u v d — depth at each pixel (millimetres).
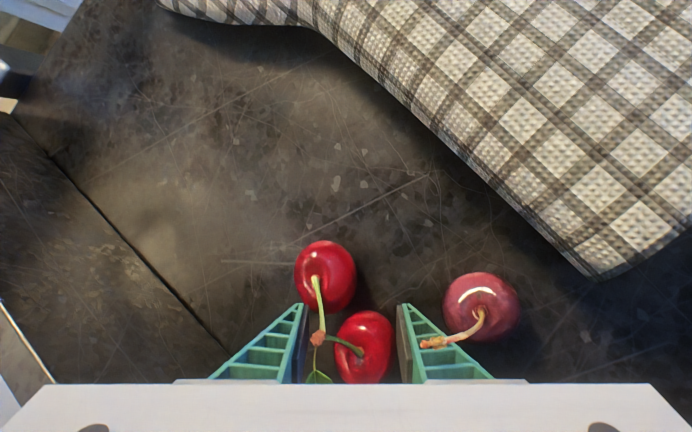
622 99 121
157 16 245
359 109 196
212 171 214
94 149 241
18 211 194
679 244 149
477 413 82
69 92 256
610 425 78
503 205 169
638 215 116
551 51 130
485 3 140
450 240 173
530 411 83
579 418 81
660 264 150
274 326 144
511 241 166
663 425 80
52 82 262
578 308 155
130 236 222
